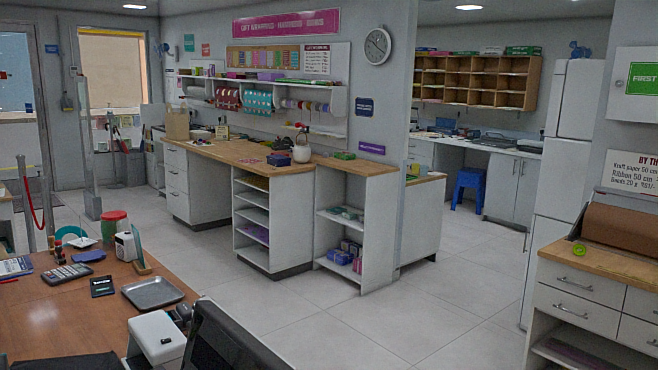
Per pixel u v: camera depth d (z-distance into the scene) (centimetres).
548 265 215.0
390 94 341.3
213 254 412.5
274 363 58.1
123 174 630.9
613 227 218.7
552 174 277.5
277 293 345.5
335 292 349.8
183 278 364.8
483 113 581.3
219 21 512.0
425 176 384.6
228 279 365.5
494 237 476.6
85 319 139.3
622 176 233.3
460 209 569.4
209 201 468.4
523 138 546.9
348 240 395.7
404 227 369.6
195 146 433.2
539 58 511.2
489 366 267.6
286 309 323.2
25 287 157.6
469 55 556.9
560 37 500.2
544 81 519.4
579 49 467.8
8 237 286.9
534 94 520.6
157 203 555.7
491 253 434.3
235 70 497.2
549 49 510.5
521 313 306.8
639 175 227.7
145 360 118.8
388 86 341.7
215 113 548.7
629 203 233.2
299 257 376.0
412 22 323.4
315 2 389.0
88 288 158.2
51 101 567.0
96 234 451.1
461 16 506.1
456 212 556.8
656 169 222.0
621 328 195.1
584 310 205.5
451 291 357.1
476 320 316.6
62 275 162.5
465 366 266.9
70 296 152.5
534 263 293.9
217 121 547.7
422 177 380.7
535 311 225.2
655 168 222.2
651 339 187.1
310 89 406.8
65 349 124.6
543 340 236.8
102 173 623.5
